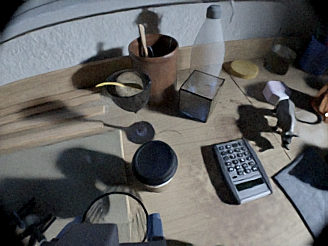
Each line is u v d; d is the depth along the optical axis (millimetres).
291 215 261
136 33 424
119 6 348
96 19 371
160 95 394
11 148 360
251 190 280
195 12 416
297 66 528
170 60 333
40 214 261
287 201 277
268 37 510
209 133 373
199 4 401
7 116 417
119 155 331
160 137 370
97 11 344
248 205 278
